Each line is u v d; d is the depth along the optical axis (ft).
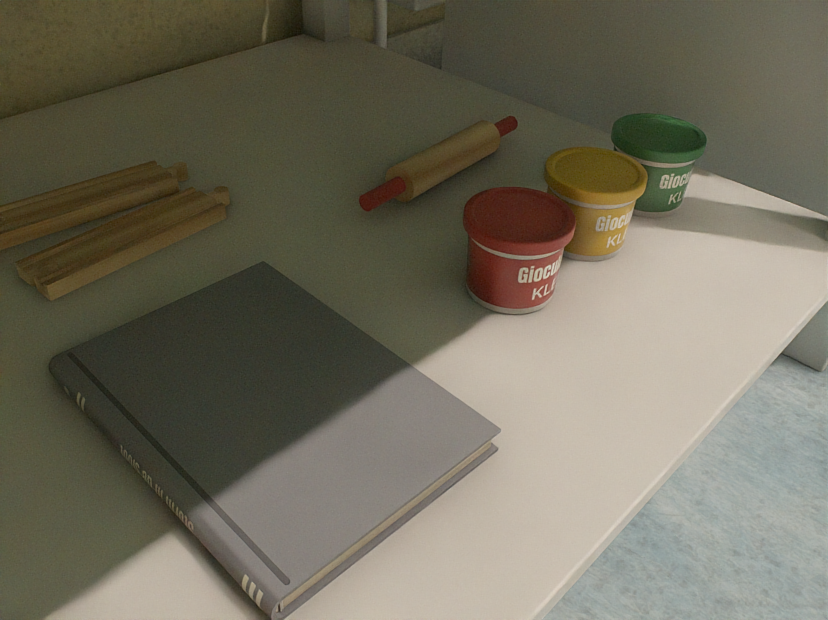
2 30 2.343
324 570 1.165
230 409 1.373
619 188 1.780
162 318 1.564
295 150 2.284
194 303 1.606
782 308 1.768
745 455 1.920
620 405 1.500
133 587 1.156
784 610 1.591
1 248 1.824
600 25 2.581
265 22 3.023
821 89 2.198
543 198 1.728
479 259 1.660
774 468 1.891
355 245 1.901
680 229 2.021
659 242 1.967
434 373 1.551
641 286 1.814
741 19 2.266
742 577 1.648
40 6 2.392
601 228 1.820
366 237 1.931
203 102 2.523
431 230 1.969
